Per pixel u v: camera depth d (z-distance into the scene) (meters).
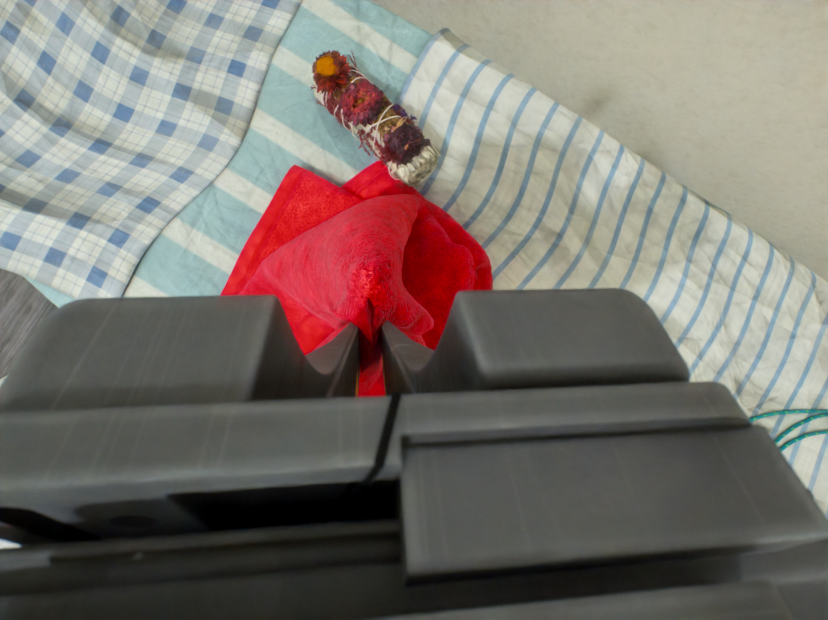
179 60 0.294
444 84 0.307
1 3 0.284
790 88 0.275
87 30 0.289
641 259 0.319
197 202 0.291
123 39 0.291
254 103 0.296
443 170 0.307
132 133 0.289
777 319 0.326
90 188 0.284
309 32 0.304
